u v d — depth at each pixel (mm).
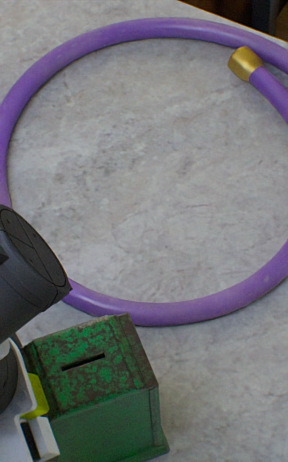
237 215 977
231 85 1042
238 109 1029
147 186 994
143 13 1085
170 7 1088
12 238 619
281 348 917
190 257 959
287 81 1042
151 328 930
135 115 1030
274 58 1038
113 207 985
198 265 955
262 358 914
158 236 970
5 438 709
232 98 1035
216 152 1008
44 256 644
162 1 1092
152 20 1059
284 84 1041
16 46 1071
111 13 1087
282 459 874
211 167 1001
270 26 1652
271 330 925
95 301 924
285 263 935
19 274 611
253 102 1032
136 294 945
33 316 635
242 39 1047
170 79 1047
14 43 1073
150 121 1026
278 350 917
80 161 1008
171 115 1028
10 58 1065
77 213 983
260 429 886
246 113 1027
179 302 922
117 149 1013
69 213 983
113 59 1060
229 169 999
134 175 999
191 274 952
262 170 998
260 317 931
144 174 1000
